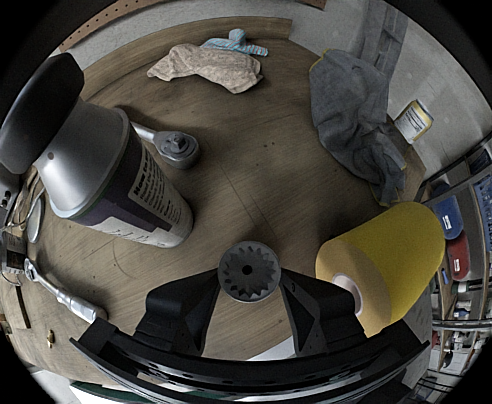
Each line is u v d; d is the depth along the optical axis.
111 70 0.234
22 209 0.124
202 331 0.077
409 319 0.145
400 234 0.085
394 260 0.072
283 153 0.206
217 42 0.287
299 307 0.093
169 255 0.155
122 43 0.197
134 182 0.062
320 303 0.059
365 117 0.208
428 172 0.736
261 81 0.263
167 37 0.251
